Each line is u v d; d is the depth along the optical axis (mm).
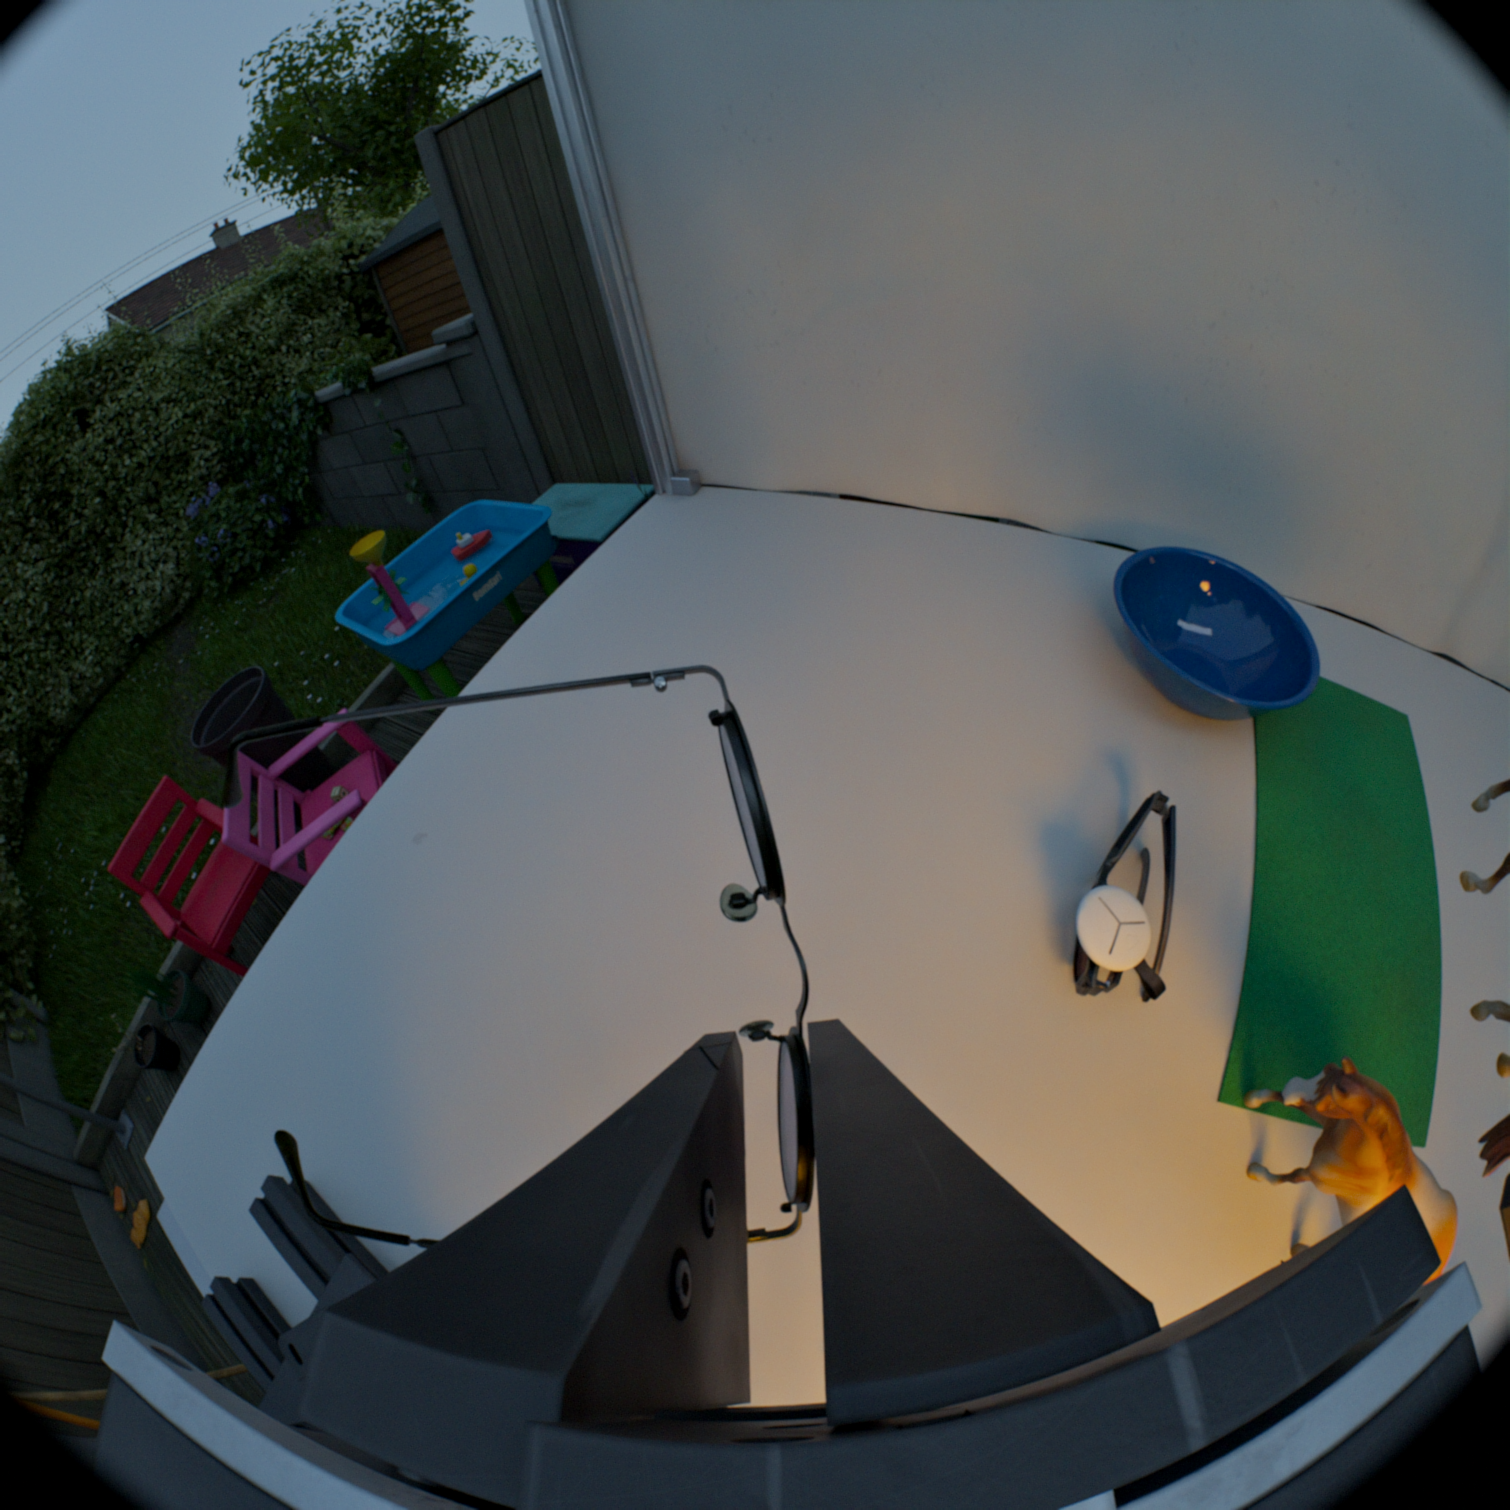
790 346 562
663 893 380
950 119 306
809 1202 84
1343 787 307
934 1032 291
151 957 1305
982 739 417
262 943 1334
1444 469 244
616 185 468
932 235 401
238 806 1040
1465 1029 148
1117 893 269
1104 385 429
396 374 2080
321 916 402
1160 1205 188
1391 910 233
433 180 1293
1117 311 371
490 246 1496
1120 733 395
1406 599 352
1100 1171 214
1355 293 212
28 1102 661
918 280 442
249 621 2834
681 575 620
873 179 380
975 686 452
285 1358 125
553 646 577
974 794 388
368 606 1603
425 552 1726
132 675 2882
